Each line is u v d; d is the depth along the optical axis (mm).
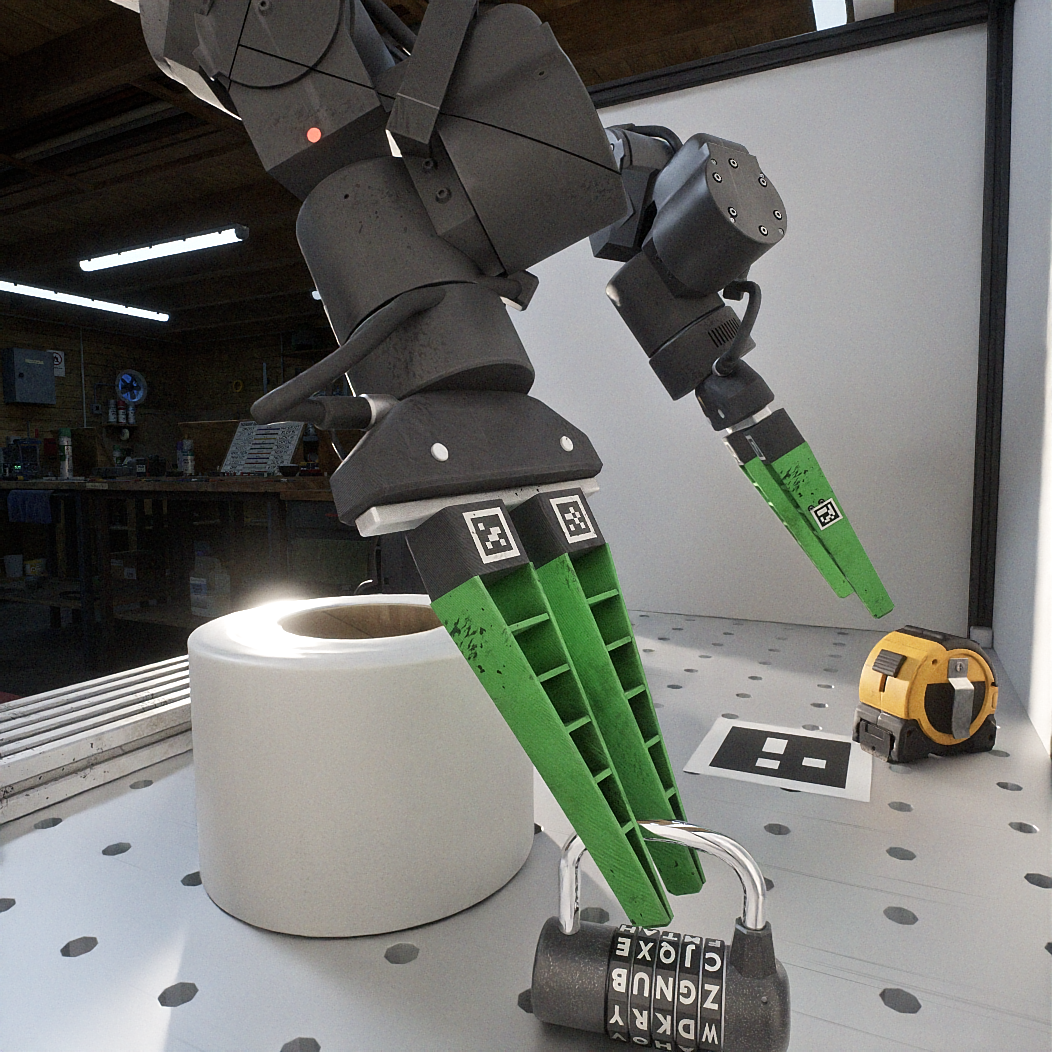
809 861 328
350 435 3403
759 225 389
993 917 285
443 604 218
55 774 390
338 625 376
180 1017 235
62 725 426
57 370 5823
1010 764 432
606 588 256
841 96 762
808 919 286
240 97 241
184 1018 234
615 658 251
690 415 858
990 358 708
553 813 377
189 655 303
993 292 702
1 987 247
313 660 272
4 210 3477
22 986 248
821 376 792
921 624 766
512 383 250
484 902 299
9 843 345
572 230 249
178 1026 231
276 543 2846
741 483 838
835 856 332
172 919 287
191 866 326
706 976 213
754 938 212
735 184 391
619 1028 215
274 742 271
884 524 775
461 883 290
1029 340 560
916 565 764
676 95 838
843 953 265
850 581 419
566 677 222
